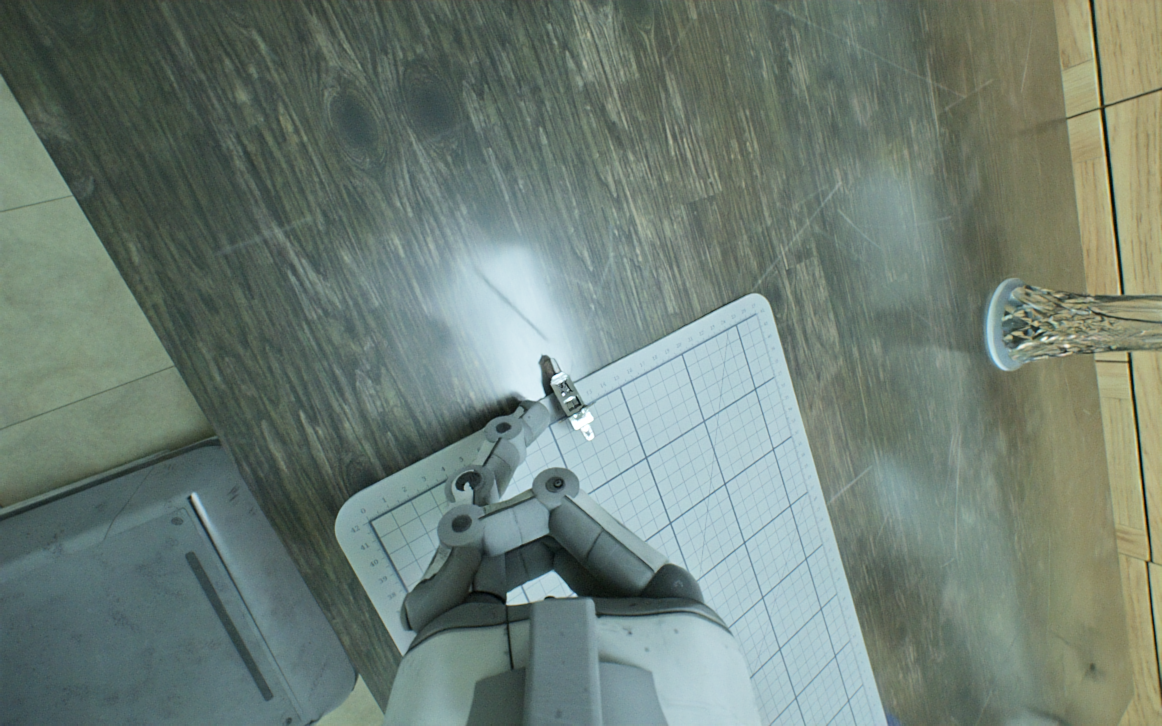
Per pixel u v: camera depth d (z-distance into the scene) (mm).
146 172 163
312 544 191
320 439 190
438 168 206
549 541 153
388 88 195
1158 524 617
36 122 150
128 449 701
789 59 297
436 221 206
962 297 402
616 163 245
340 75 187
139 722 519
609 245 246
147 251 164
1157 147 483
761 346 294
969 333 410
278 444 184
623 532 132
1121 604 607
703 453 277
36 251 648
